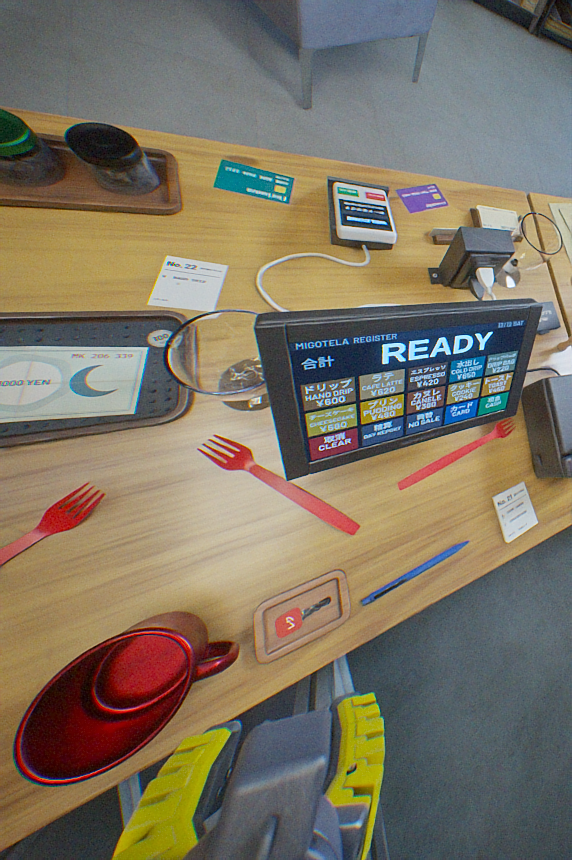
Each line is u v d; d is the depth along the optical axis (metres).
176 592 0.354
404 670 1.080
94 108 1.136
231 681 0.354
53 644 0.308
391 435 0.392
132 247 0.425
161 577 0.352
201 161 0.495
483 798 1.078
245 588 0.380
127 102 1.190
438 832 1.001
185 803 0.120
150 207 0.435
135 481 0.364
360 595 0.429
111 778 0.301
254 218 0.507
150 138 0.472
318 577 0.407
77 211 0.409
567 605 1.415
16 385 0.337
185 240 0.455
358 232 0.497
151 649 0.332
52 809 0.283
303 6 1.187
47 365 0.352
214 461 0.390
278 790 0.093
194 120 1.282
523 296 0.727
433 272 0.630
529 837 1.105
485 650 1.211
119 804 0.755
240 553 0.387
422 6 1.561
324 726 0.110
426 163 1.788
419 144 1.805
